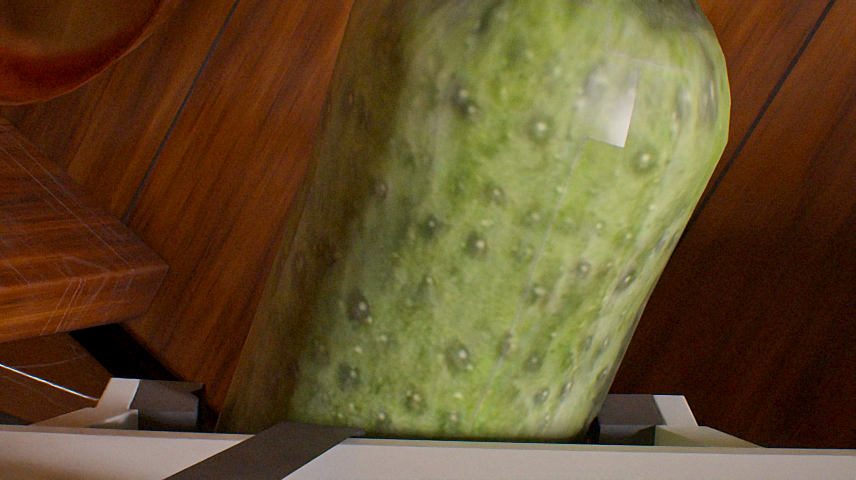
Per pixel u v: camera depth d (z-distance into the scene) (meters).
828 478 0.215
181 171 0.644
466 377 0.240
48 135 0.674
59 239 0.621
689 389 0.553
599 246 0.235
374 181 0.237
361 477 0.211
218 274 0.639
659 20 0.233
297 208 0.255
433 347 0.239
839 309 0.527
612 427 0.260
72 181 0.665
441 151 0.230
